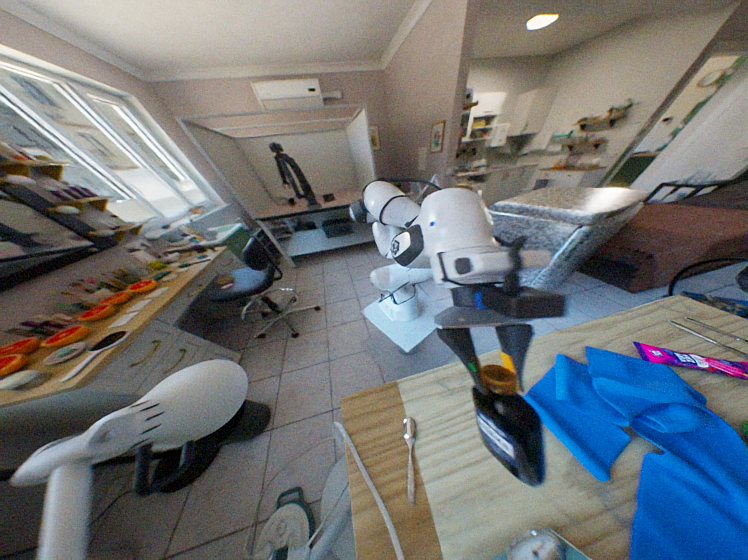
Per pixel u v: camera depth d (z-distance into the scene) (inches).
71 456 7.19
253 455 33.76
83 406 25.78
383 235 25.01
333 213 125.91
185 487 31.14
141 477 8.83
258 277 45.57
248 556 23.55
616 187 162.53
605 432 13.26
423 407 15.84
